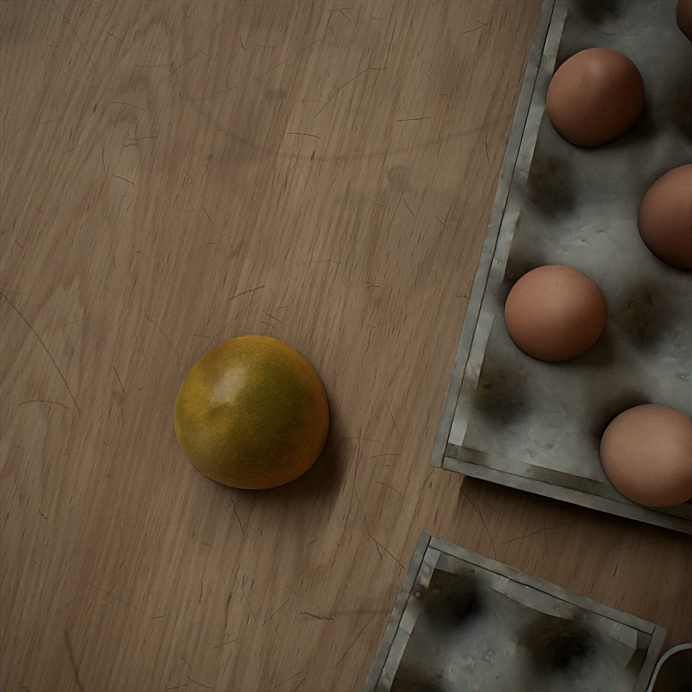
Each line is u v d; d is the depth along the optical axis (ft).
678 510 1.121
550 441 1.188
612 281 1.164
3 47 1.539
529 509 1.240
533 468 1.170
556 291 1.091
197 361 1.300
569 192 1.265
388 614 1.262
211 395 1.213
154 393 1.386
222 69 1.438
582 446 1.164
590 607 1.110
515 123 1.246
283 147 1.396
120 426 1.391
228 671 1.301
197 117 1.436
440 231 1.322
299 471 1.280
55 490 1.401
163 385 1.385
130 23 1.488
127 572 1.356
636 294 1.169
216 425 1.206
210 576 1.326
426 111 1.352
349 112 1.379
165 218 1.423
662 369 1.183
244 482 1.257
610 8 1.301
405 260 1.327
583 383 1.152
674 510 1.126
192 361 1.380
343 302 1.340
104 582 1.362
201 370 1.251
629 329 1.203
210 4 1.460
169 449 1.368
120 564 1.360
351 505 1.295
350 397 1.317
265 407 1.205
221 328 1.377
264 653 1.293
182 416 1.248
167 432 1.373
